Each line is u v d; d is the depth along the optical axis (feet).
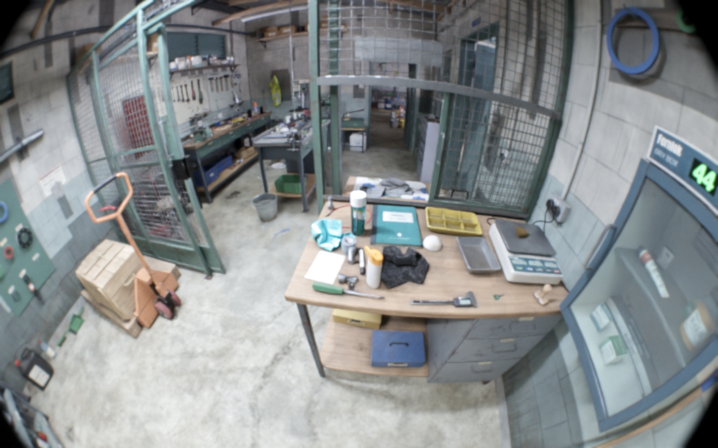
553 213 2.806
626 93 1.169
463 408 3.511
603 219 1.880
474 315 2.233
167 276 5.386
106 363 3.284
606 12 0.880
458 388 3.891
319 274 2.710
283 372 4.266
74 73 2.773
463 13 6.159
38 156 2.384
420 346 4.006
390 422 3.443
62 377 2.171
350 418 3.529
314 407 3.690
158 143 3.885
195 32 7.901
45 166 2.753
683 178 0.399
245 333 4.961
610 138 1.634
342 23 11.385
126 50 2.671
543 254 2.547
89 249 4.974
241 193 10.765
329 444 3.082
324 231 3.158
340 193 4.306
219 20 8.551
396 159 14.479
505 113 4.587
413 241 3.121
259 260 7.048
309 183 10.035
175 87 8.015
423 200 4.160
